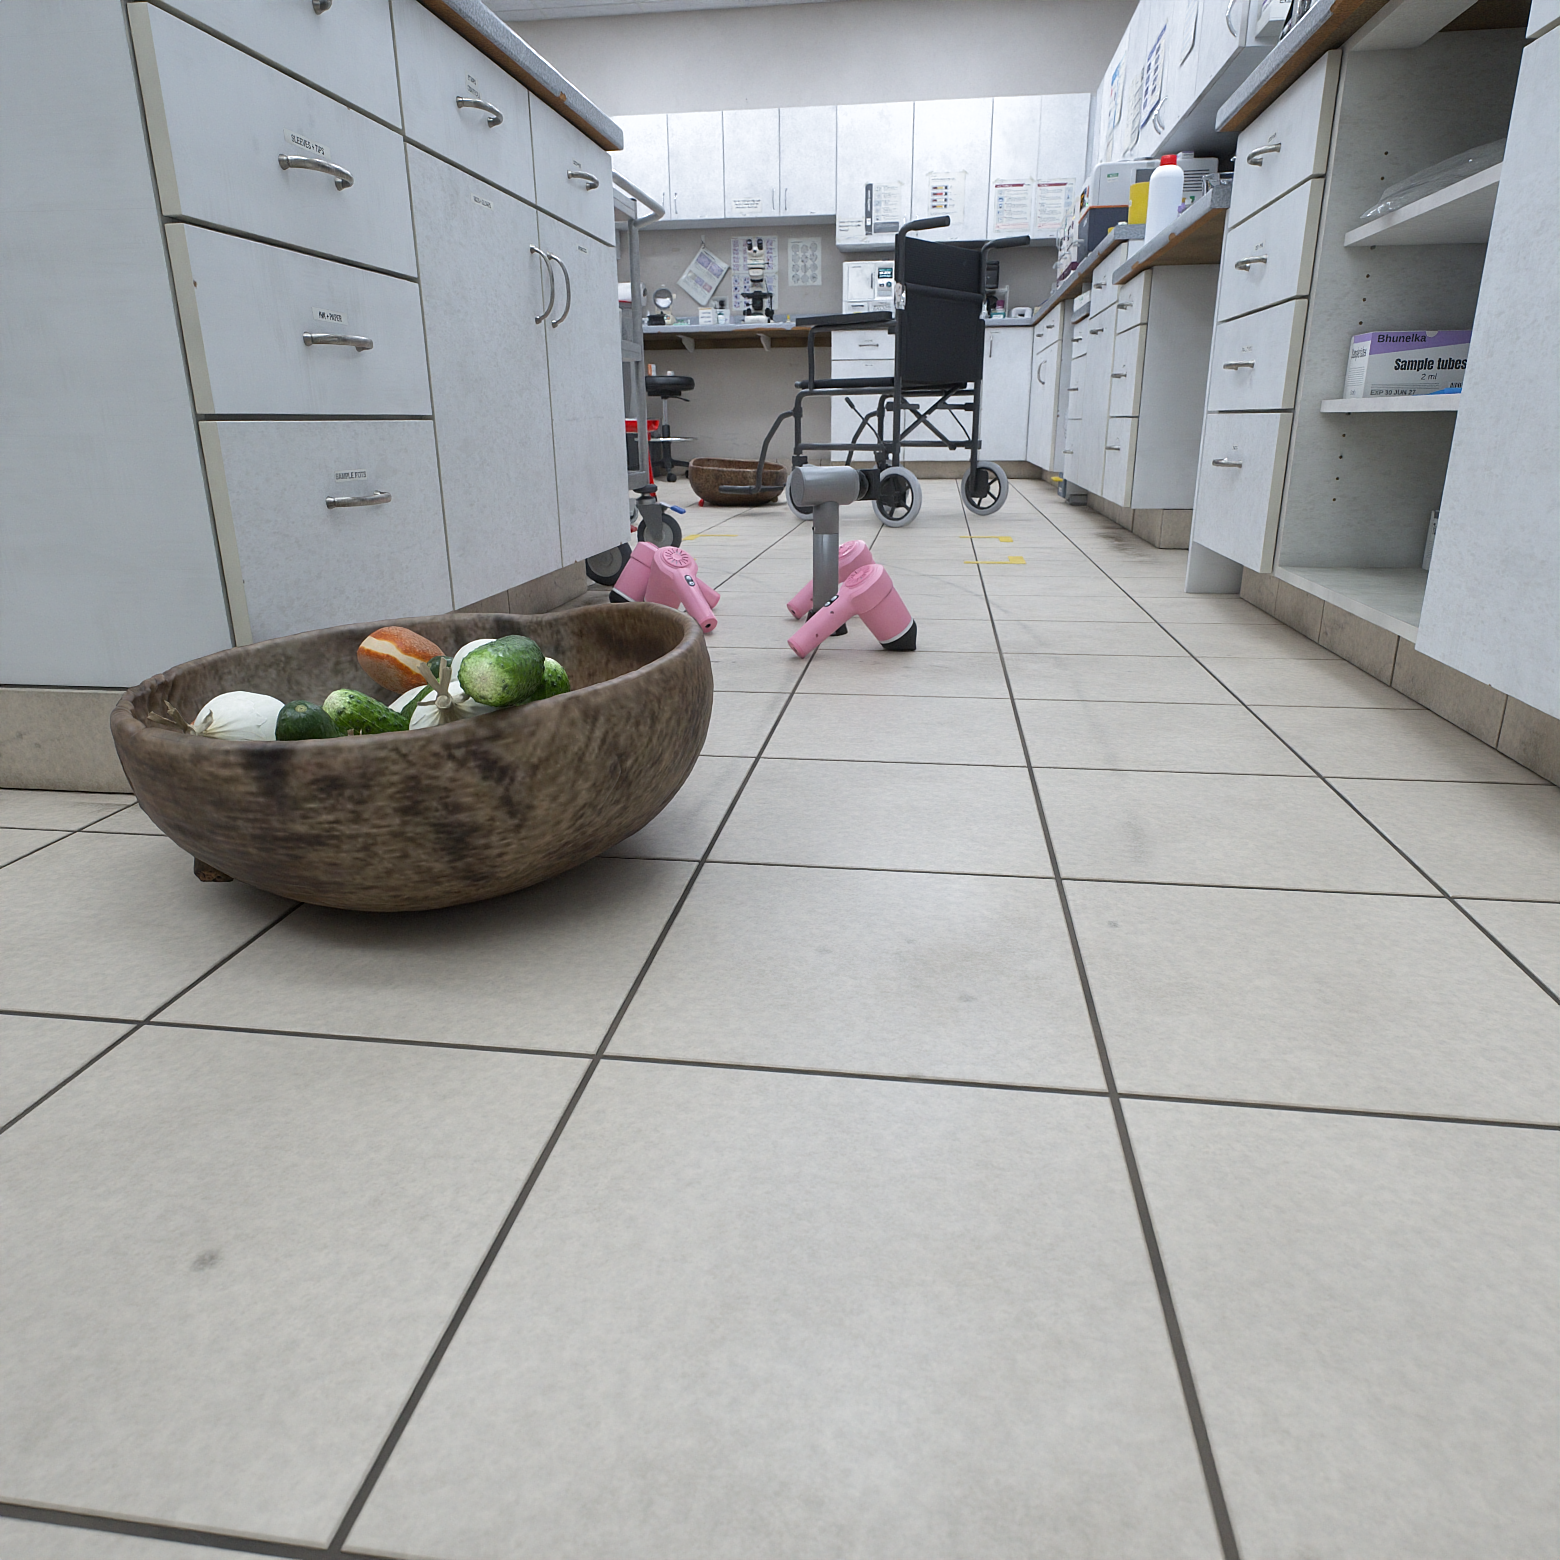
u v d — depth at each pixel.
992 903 0.836
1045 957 0.752
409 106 1.299
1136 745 1.234
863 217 6.433
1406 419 1.626
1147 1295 0.462
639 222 2.666
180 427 0.976
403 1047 0.651
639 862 0.920
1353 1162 0.543
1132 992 0.705
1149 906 0.829
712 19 6.503
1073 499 4.577
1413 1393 0.415
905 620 1.718
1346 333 1.602
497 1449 0.395
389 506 1.286
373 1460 0.393
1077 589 2.354
